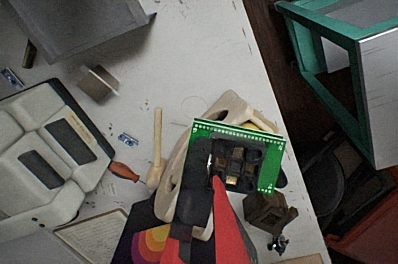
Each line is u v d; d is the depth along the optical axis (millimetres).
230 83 399
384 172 1522
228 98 369
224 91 406
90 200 521
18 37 360
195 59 380
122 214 537
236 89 405
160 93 406
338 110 684
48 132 330
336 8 769
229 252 81
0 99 389
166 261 92
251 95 410
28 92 328
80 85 363
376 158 503
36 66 381
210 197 91
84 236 570
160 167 429
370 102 441
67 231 560
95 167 386
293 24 870
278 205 474
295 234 587
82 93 404
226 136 131
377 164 511
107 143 433
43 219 315
